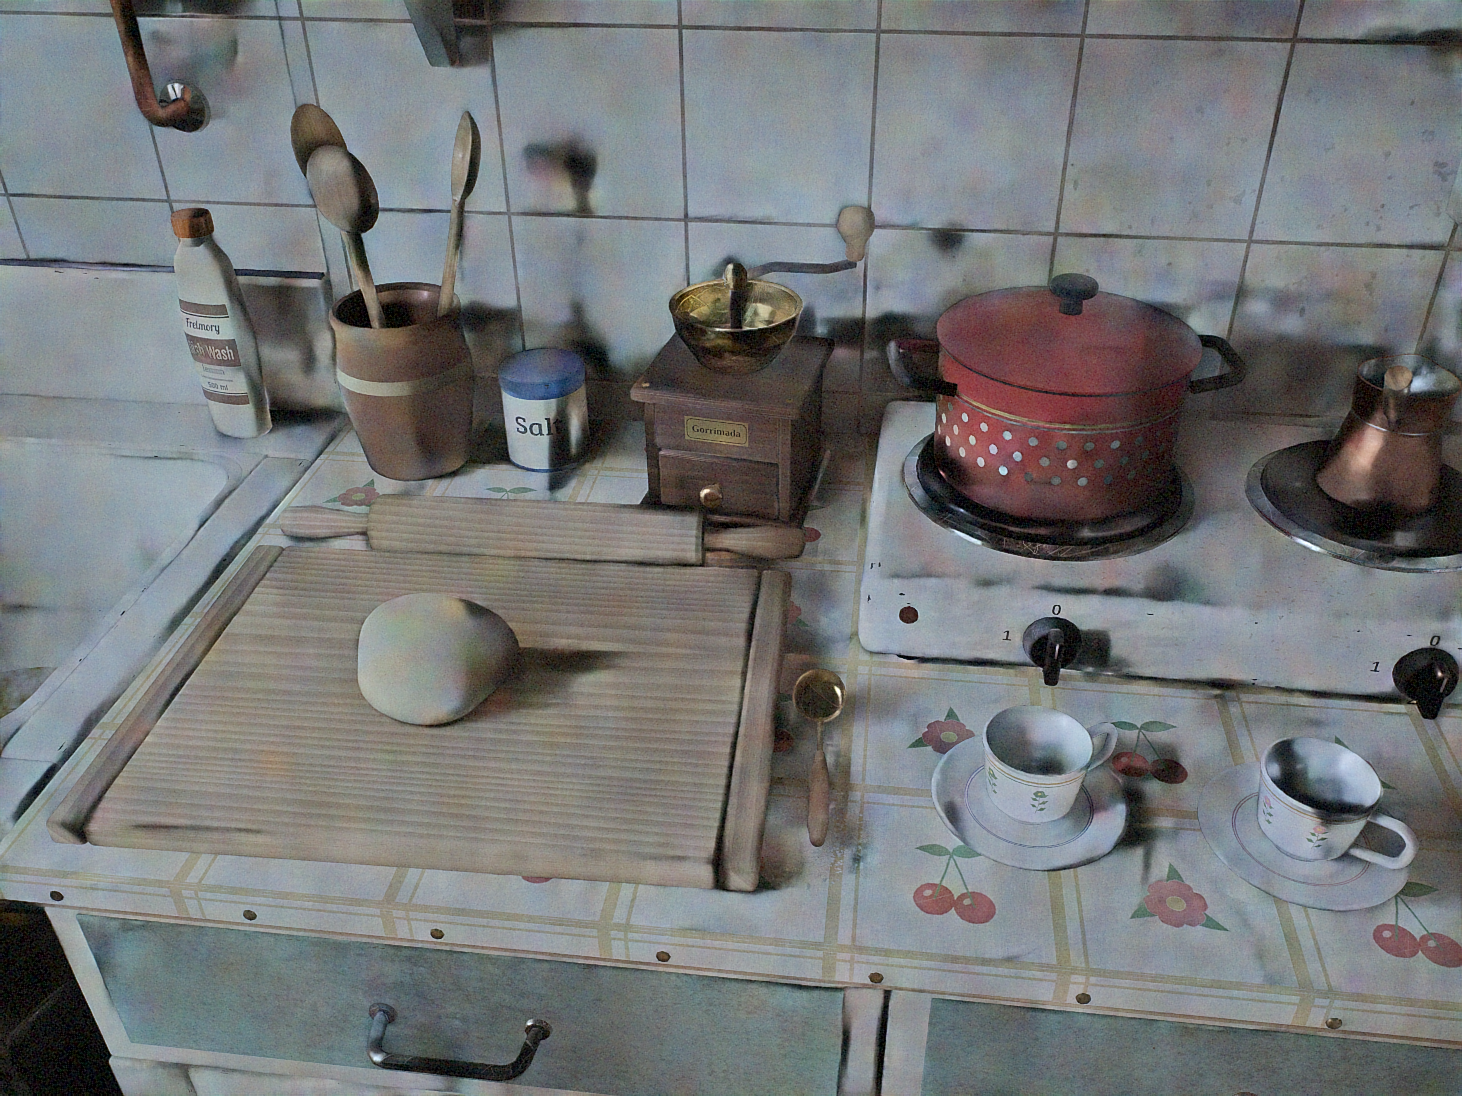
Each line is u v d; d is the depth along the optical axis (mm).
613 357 1115
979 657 824
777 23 946
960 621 810
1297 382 1052
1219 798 728
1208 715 808
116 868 702
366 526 949
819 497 1036
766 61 962
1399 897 683
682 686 805
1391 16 895
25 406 1177
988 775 710
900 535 854
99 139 1061
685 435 964
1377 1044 671
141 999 783
